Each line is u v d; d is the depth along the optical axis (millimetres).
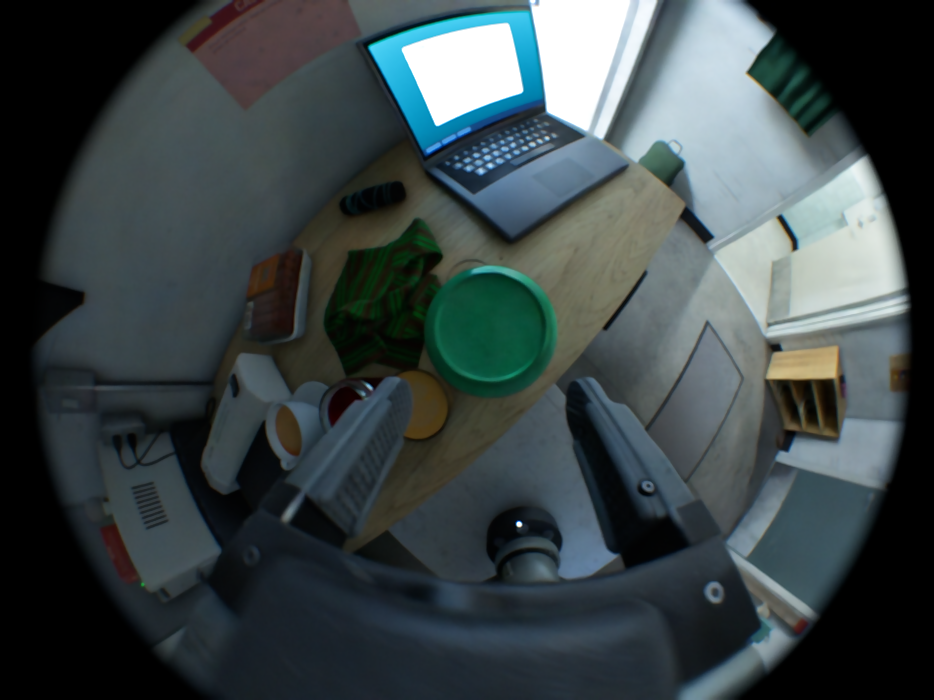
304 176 250
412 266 273
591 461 67
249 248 257
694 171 639
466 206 286
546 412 399
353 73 152
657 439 849
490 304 173
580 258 260
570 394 97
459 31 114
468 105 226
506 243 273
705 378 838
